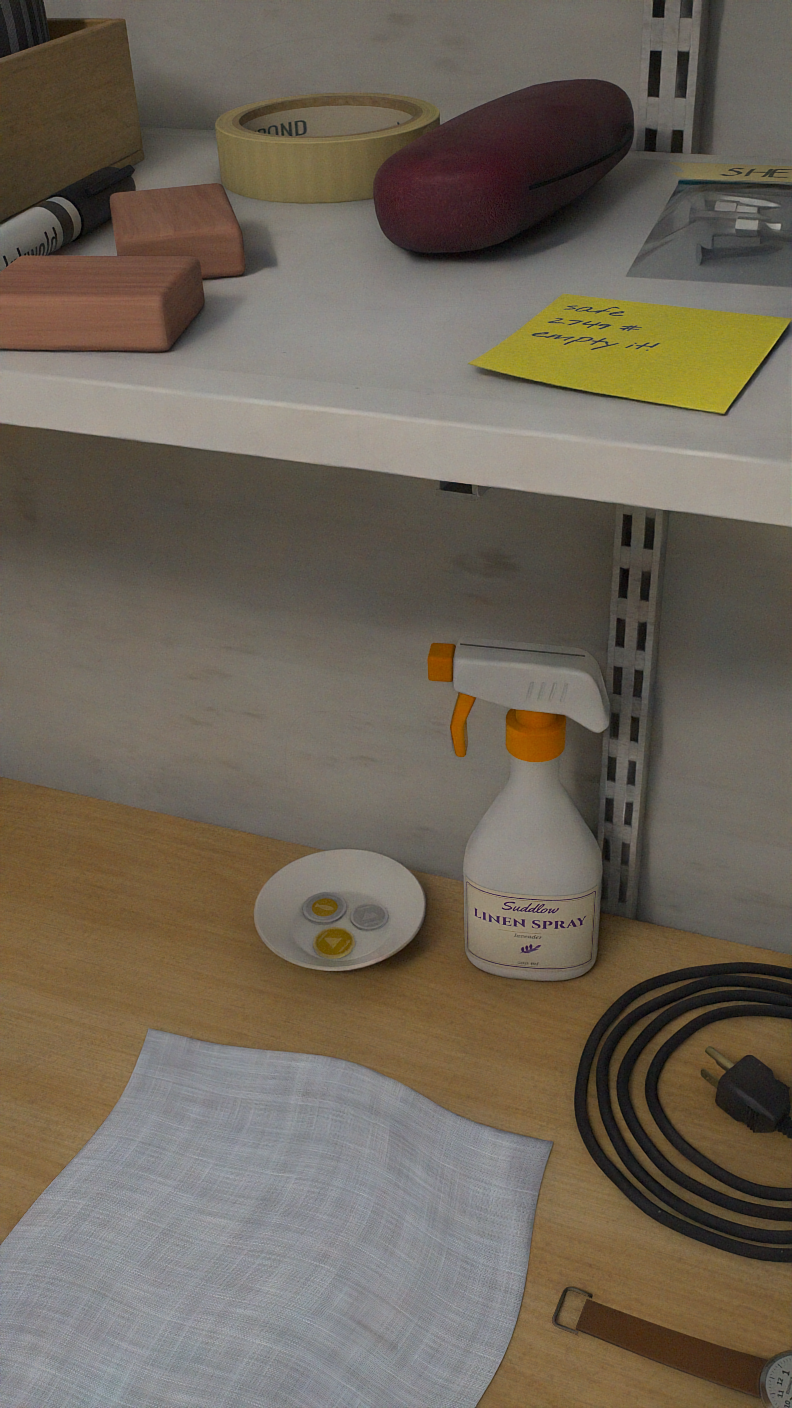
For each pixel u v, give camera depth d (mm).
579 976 834
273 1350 645
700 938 856
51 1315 663
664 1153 727
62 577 915
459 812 906
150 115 708
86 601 920
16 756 1037
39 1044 805
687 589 752
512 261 486
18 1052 801
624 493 366
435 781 898
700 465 354
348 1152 735
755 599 740
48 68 548
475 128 485
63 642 950
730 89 603
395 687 866
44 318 422
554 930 801
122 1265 684
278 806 965
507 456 373
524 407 379
